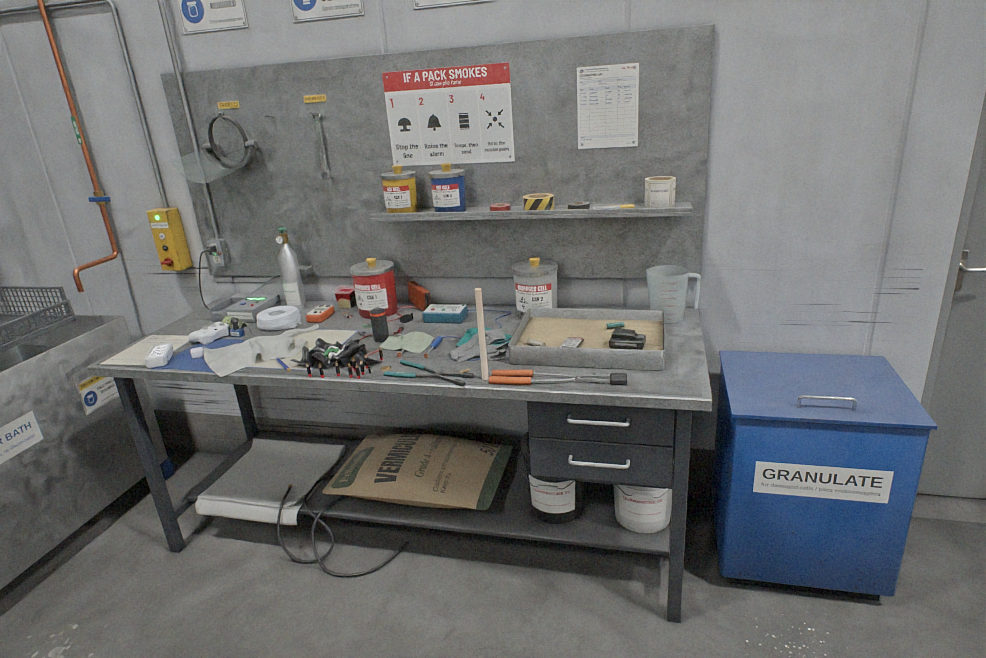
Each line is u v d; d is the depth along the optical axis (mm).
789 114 2123
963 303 2356
